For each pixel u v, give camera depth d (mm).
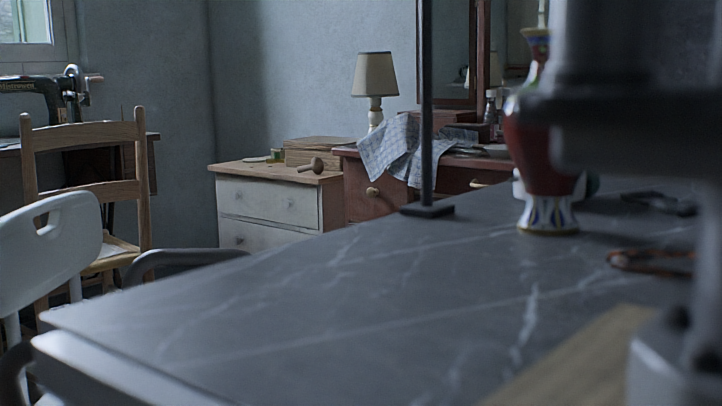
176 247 3243
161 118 3110
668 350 400
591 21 373
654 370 389
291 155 2599
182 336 591
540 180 883
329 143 2480
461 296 673
